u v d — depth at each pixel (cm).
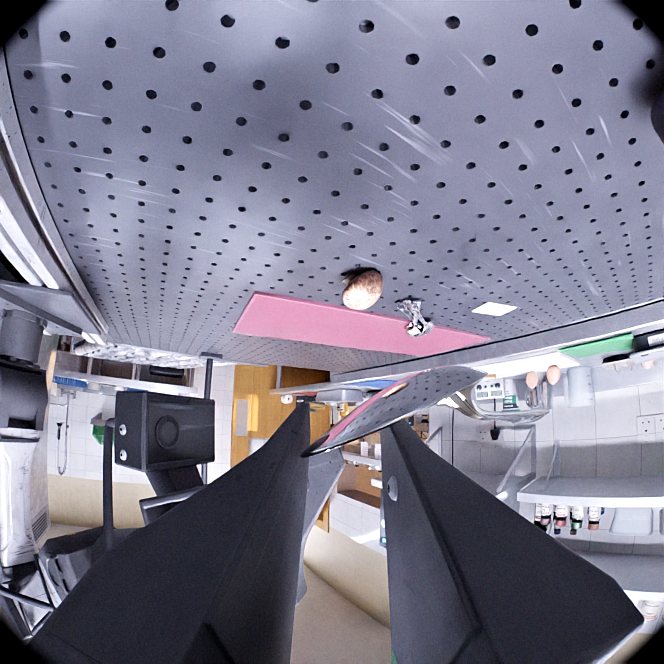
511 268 27.5
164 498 10.3
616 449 79.7
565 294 32.7
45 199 15.1
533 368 77.4
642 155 10.3
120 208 18.3
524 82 9.1
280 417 246.8
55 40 5.2
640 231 17.3
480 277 30.1
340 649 128.0
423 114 12.2
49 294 22.3
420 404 6.4
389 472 7.0
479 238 22.9
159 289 34.0
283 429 7.0
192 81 9.9
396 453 6.3
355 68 9.9
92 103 9.4
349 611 174.0
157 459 14.0
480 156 14.4
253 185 17.7
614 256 22.1
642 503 50.4
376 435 504.0
